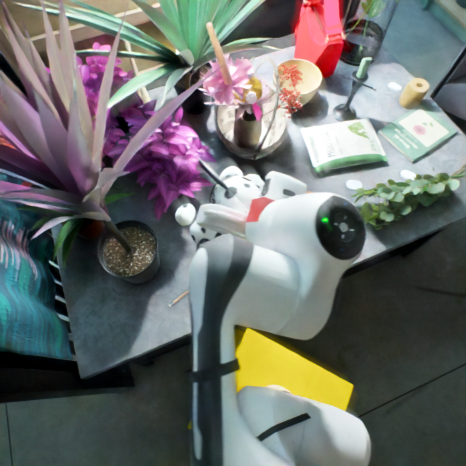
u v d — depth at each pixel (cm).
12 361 74.1
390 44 238.9
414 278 167.4
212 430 29.7
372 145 118.3
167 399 147.3
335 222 34.9
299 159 121.6
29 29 107.0
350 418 59.2
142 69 135.6
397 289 165.3
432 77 224.5
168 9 92.7
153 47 97.0
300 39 132.2
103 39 118.9
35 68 51.2
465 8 234.6
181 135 91.2
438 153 121.4
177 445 140.0
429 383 147.6
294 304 36.6
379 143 121.2
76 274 105.3
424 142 122.0
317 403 61.0
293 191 50.3
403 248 158.3
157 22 76.1
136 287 103.1
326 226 34.3
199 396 32.0
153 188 106.0
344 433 56.3
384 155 118.9
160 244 108.9
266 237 44.4
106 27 81.2
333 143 117.8
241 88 89.4
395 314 160.3
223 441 29.6
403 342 154.9
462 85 161.7
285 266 37.7
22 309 73.7
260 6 137.1
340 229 35.0
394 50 236.3
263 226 44.9
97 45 111.4
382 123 127.7
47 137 45.8
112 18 75.4
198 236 70.0
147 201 115.7
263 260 36.7
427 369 149.9
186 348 156.0
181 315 99.2
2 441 142.1
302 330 38.1
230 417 30.4
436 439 138.8
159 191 105.6
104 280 104.2
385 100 132.5
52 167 53.5
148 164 98.7
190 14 99.6
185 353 155.1
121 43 122.7
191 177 107.4
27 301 80.1
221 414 30.3
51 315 88.6
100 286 103.5
